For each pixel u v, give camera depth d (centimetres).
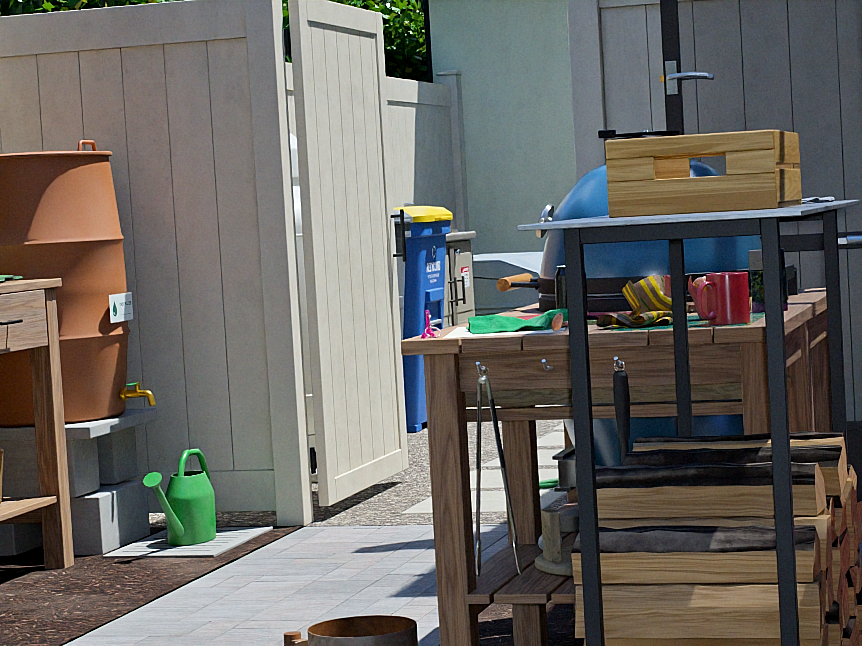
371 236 798.4
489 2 1413.3
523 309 514.0
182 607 589.6
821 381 526.4
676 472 327.7
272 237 722.7
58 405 665.9
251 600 594.2
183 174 733.9
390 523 722.2
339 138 765.9
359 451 773.8
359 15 791.9
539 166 1412.2
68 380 687.8
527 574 443.7
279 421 726.8
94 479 698.3
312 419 857.1
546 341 415.5
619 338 411.5
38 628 568.4
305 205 730.9
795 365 464.1
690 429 393.8
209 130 730.2
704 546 311.4
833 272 384.7
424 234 993.1
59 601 607.3
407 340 423.1
